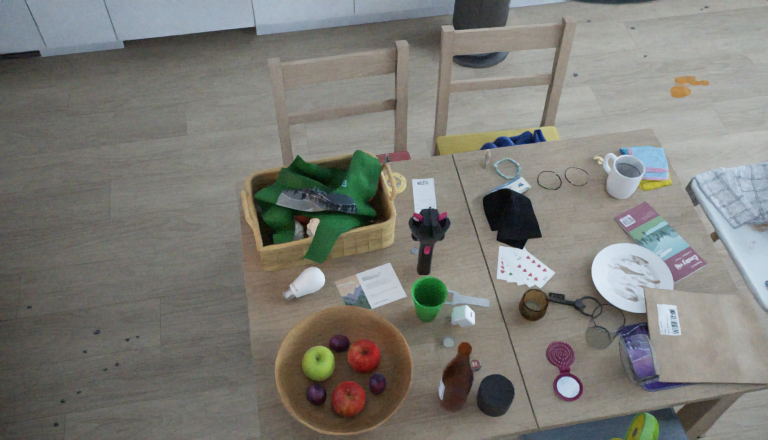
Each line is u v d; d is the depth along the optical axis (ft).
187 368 8.178
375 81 10.822
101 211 9.379
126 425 7.794
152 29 10.660
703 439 7.836
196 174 9.754
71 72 10.799
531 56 11.199
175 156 9.924
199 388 8.047
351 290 5.971
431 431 5.317
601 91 10.799
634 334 5.786
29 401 7.923
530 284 6.029
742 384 5.575
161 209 9.416
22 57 10.904
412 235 5.662
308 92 10.664
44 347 8.287
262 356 5.626
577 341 5.753
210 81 10.752
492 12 10.355
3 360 8.188
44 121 10.237
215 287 8.777
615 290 6.000
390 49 7.173
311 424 5.193
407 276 6.060
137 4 10.277
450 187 6.603
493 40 7.460
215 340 8.380
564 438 6.249
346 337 5.573
